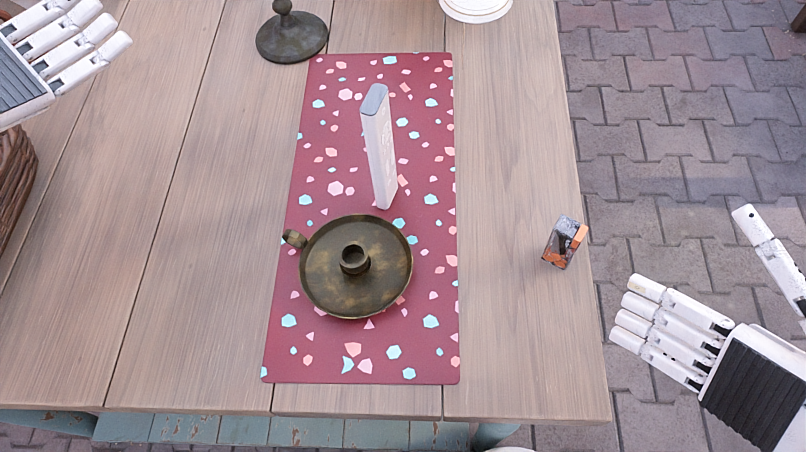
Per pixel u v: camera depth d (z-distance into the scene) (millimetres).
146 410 564
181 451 1269
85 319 602
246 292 611
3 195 634
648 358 485
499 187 667
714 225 1503
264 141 717
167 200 676
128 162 708
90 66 500
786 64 1786
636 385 1298
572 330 575
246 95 759
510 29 804
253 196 675
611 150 1641
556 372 554
